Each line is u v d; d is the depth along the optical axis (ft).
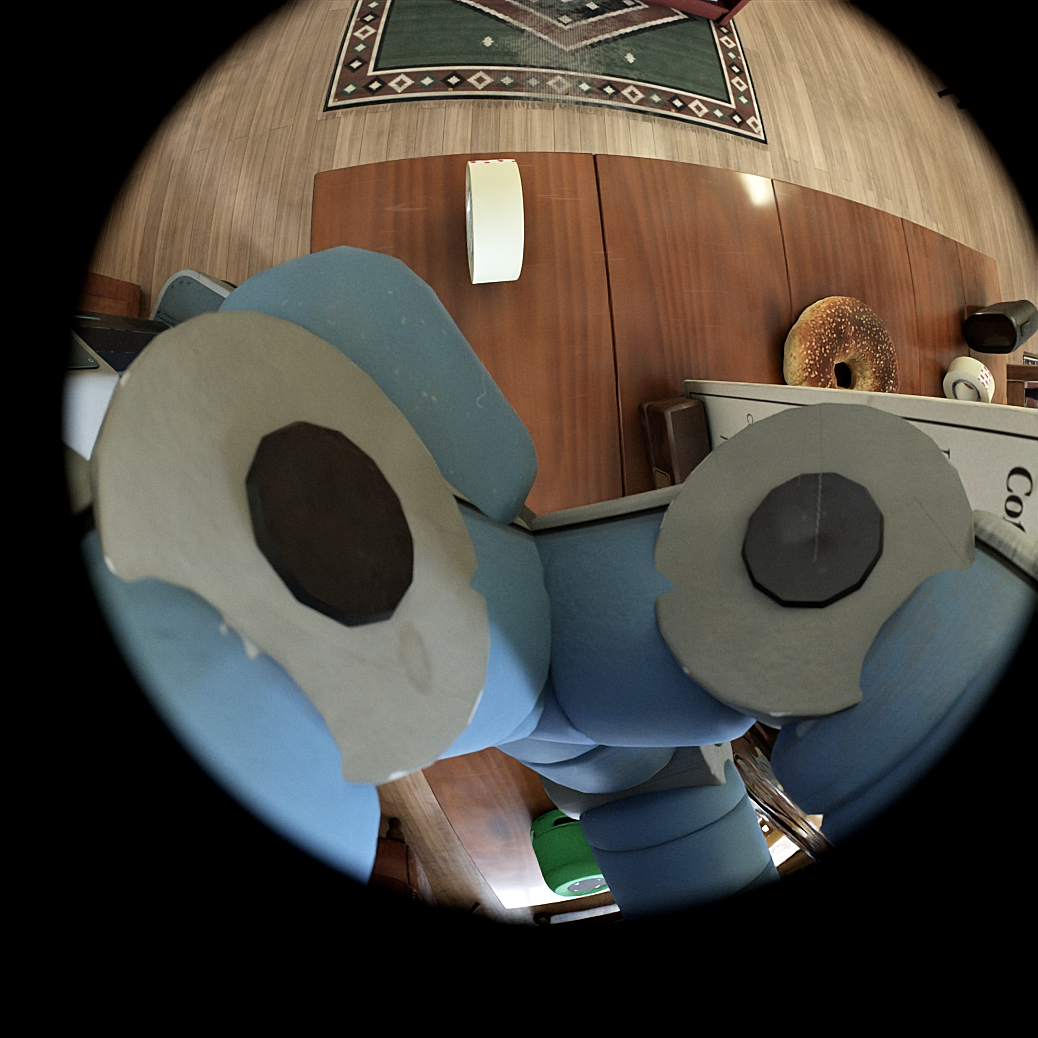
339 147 2.622
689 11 3.091
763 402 0.549
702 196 0.769
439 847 3.422
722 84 3.282
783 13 3.411
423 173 0.647
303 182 2.591
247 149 2.400
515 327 0.714
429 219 0.660
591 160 0.712
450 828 3.420
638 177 0.736
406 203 0.647
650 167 0.739
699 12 3.083
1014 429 0.209
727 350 0.810
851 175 3.773
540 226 0.705
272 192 2.532
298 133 2.507
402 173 0.638
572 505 0.767
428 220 0.660
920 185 4.151
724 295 0.798
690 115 3.237
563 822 0.788
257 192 2.495
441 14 2.598
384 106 2.657
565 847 0.696
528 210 0.697
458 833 0.793
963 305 1.044
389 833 2.950
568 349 0.738
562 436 0.750
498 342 0.710
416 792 3.278
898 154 4.003
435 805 3.344
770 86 3.431
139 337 1.330
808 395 0.461
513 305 0.709
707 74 3.236
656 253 0.758
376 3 2.415
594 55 2.974
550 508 0.758
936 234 0.982
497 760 0.790
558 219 0.711
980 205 4.735
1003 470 0.223
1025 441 0.198
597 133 3.086
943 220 4.332
